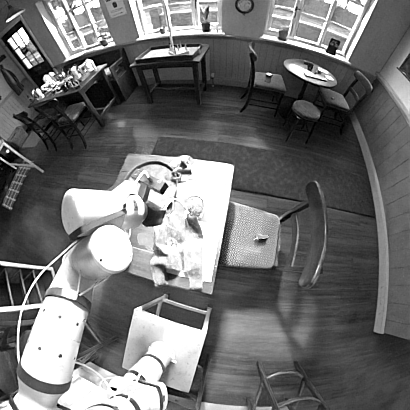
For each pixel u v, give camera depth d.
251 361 1.158
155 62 1.541
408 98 0.999
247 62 1.937
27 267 1.040
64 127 1.662
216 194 0.892
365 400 0.817
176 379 0.636
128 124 2.108
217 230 0.828
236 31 1.512
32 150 2.105
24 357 0.116
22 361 0.110
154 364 0.523
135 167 0.931
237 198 1.695
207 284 0.742
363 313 1.238
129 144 1.969
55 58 1.664
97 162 1.892
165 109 2.185
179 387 0.617
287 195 1.702
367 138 1.831
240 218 1.113
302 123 2.066
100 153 1.942
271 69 1.961
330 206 1.657
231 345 1.222
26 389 0.084
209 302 1.366
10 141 1.904
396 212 1.291
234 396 1.018
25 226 1.582
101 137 2.050
